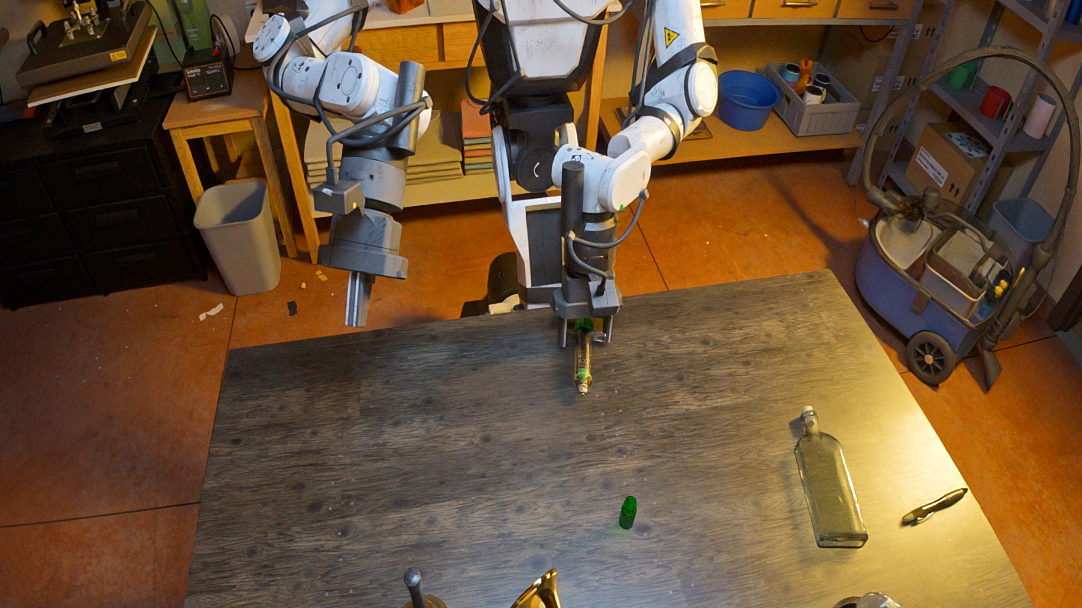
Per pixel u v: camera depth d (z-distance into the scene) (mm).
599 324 1068
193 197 2021
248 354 1006
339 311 2099
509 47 984
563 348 1030
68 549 1499
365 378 979
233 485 848
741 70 2639
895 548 801
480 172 2286
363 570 776
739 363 1016
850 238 2429
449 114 2401
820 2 2070
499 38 977
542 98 1090
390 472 870
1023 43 2091
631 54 2627
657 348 1034
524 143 1149
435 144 2255
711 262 2308
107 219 1892
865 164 2057
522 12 932
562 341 1012
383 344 1027
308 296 2143
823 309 1105
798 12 2081
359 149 720
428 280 2210
